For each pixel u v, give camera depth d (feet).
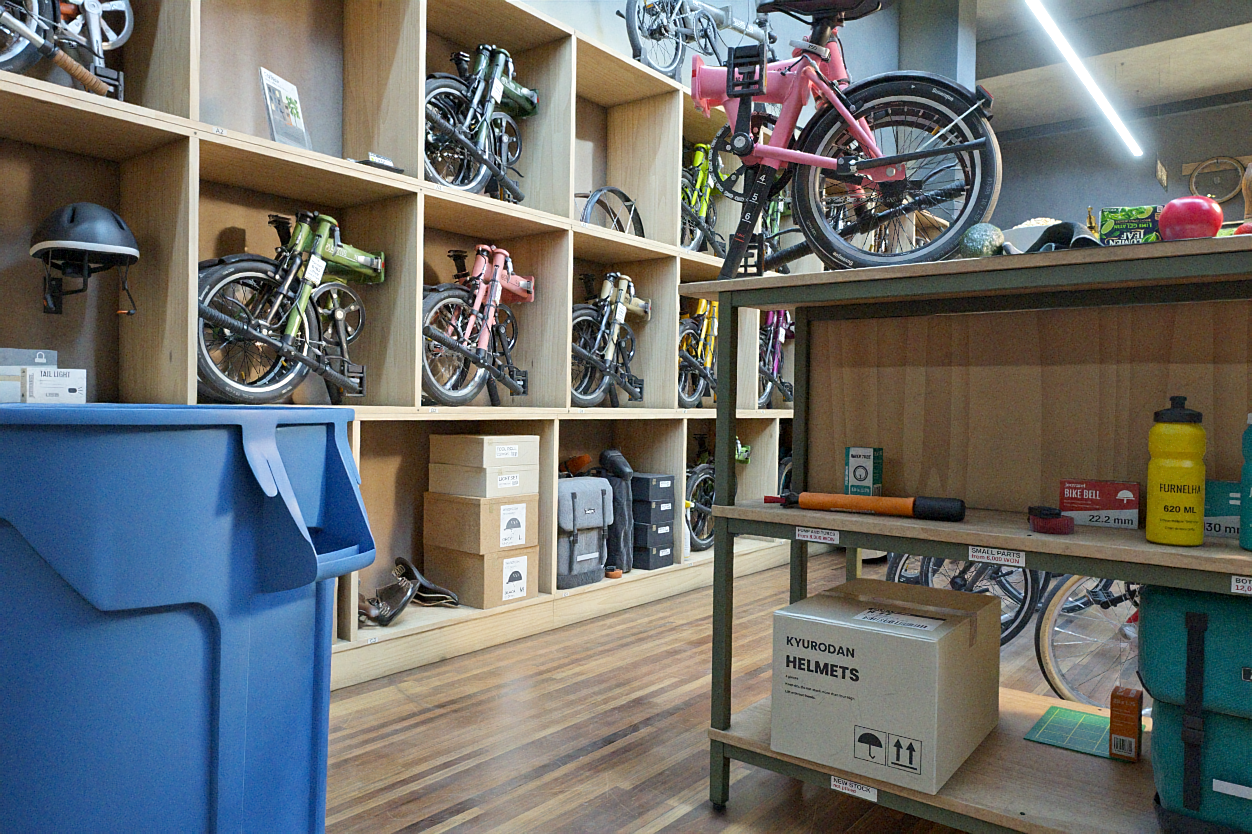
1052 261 4.359
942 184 20.347
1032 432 5.463
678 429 12.030
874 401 6.106
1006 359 5.558
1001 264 4.510
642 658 8.942
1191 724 4.088
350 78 9.055
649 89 11.735
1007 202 33.657
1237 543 4.343
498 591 9.372
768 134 13.600
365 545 3.986
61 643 3.285
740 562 13.262
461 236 10.452
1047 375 5.408
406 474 9.905
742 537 14.427
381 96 8.726
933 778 4.703
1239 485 4.500
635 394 11.469
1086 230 4.312
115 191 7.454
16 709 3.268
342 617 7.987
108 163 7.406
